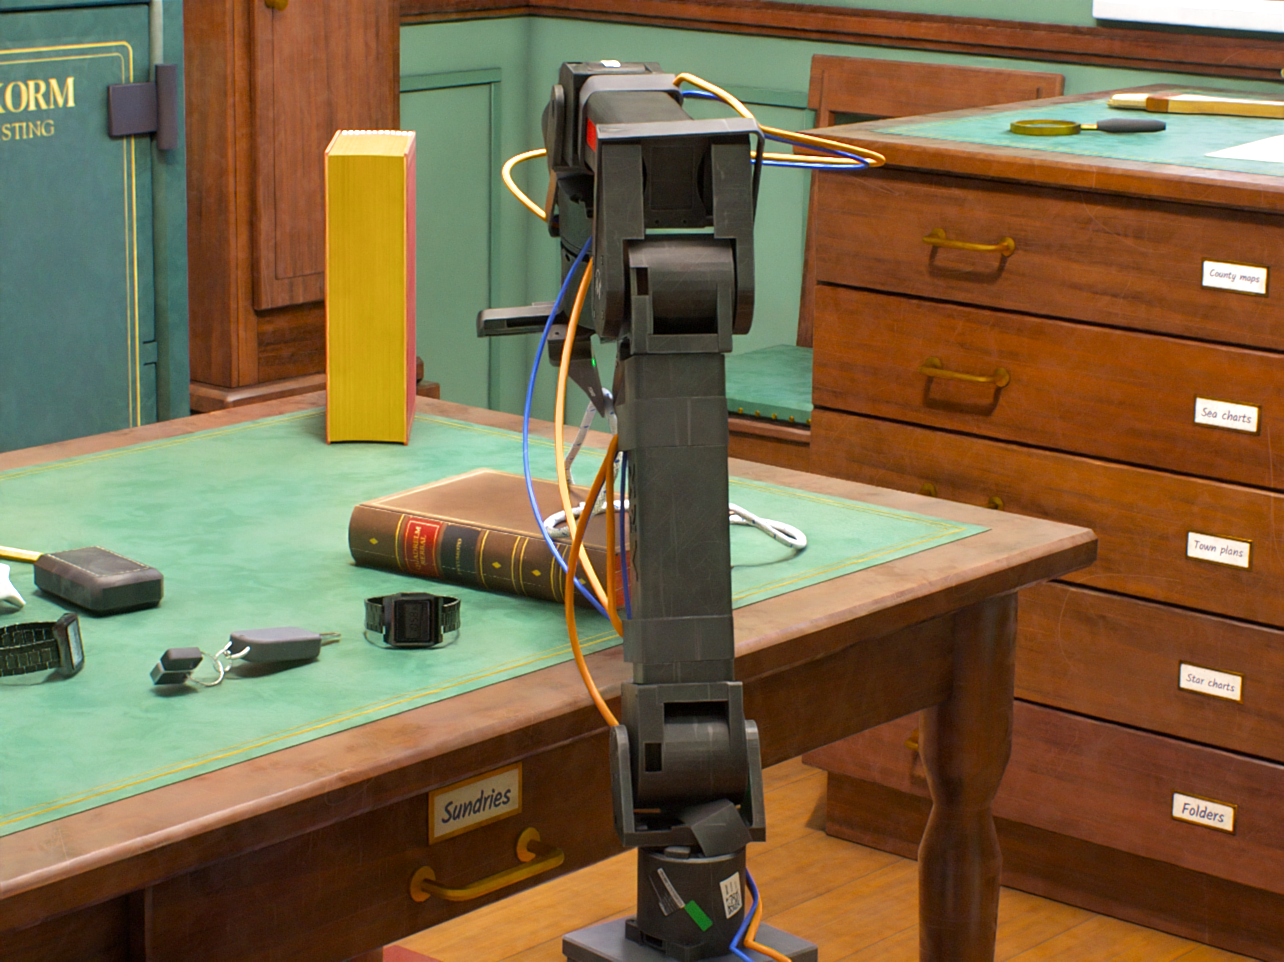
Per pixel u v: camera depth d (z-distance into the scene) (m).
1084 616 3.578
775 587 2.191
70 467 2.517
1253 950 3.565
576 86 1.945
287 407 2.761
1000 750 2.380
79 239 3.717
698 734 1.740
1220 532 3.444
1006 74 4.451
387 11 4.514
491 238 5.119
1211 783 3.504
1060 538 2.345
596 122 1.875
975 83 4.481
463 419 2.724
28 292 3.672
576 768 2.000
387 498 2.252
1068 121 3.761
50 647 1.940
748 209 1.758
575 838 2.010
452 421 2.712
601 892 3.739
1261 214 3.347
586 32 5.036
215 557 2.247
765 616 2.121
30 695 1.917
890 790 3.868
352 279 2.587
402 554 2.203
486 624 2.087
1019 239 3.552
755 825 1.741
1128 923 3.669
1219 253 3.388
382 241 2.581
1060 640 3.605
